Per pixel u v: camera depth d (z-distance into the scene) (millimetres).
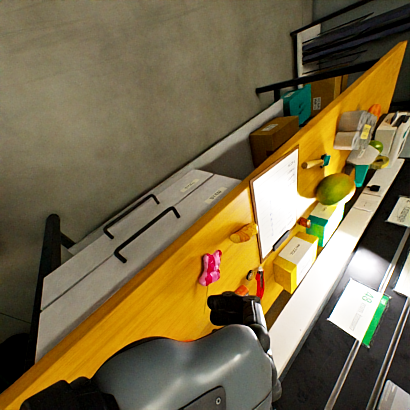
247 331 114
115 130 970
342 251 825
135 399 74
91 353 290
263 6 1321
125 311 307
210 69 1210
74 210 964
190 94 1175
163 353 88
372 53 1581
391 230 846
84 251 478
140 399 74
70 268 442
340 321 665
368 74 704
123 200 1113
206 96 1253
